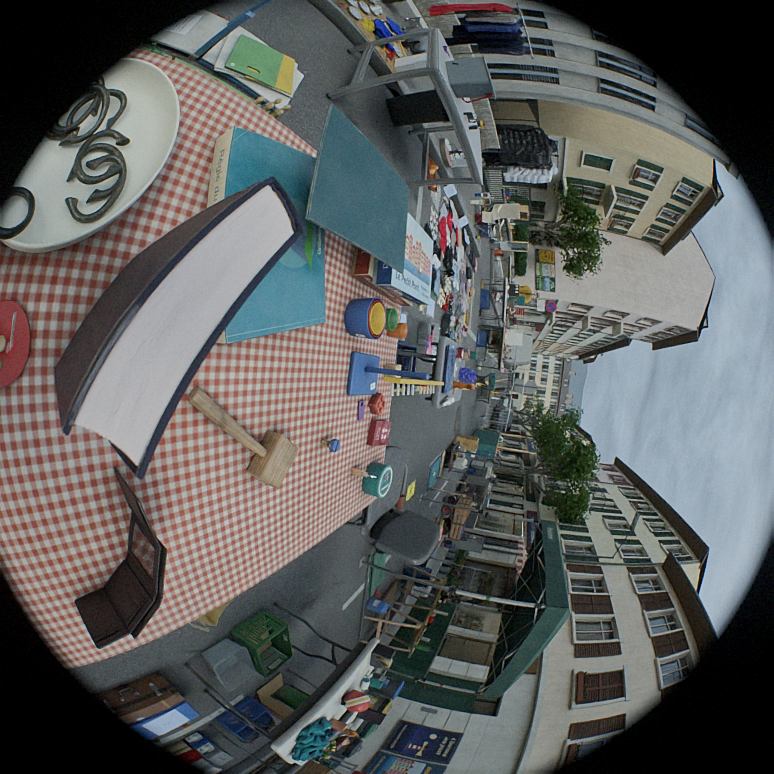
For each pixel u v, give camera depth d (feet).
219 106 0.662
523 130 7.703
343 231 1.009
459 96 3.834
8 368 0.271
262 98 2.320
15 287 0.251
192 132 0.633
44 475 0.406
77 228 0.391
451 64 3.058
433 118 5.945
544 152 7.456
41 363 0.404
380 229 1.256
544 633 6.077
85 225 0.413
